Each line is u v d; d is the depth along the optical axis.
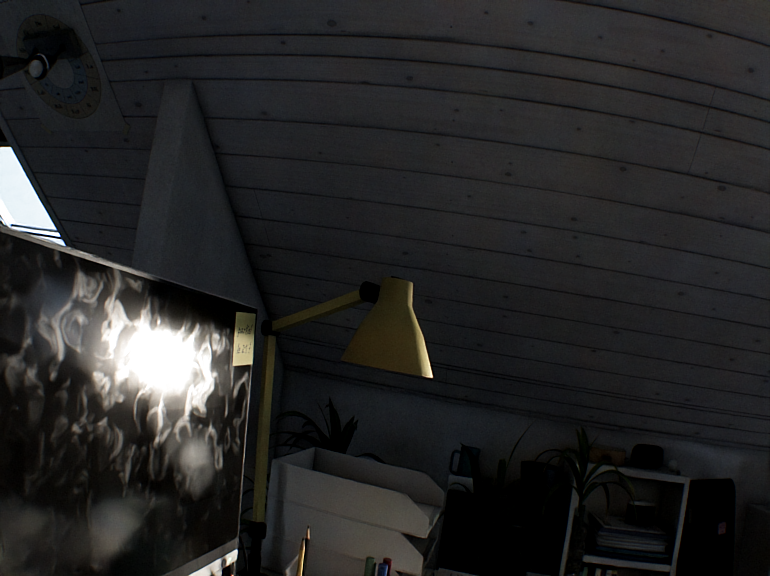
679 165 1.257
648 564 1.854
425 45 1.251
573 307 1.749
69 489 0.430
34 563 0.385
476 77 1.274
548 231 1.553
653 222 1.410
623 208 1.412
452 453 2.174
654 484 2.108
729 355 1.683
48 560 0.402
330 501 1.019
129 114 1.653
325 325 2.212
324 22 1.274
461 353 2.102
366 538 0.992
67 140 1.813
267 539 1.044
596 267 1.603
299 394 2.530
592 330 1.802
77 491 0.440
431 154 1.479
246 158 1.670
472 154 1.441
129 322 0.508
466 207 1.579
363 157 1.551
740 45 0.984
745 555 1.924
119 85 1.572
